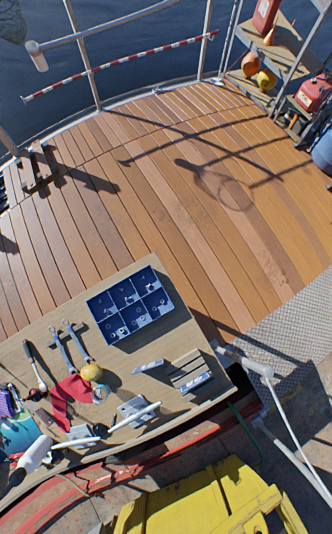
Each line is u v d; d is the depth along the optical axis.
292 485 1.424
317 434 1.515
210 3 1.562
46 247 1.783
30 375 0.846
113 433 0.813
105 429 0.803
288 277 1.786
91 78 1.645
